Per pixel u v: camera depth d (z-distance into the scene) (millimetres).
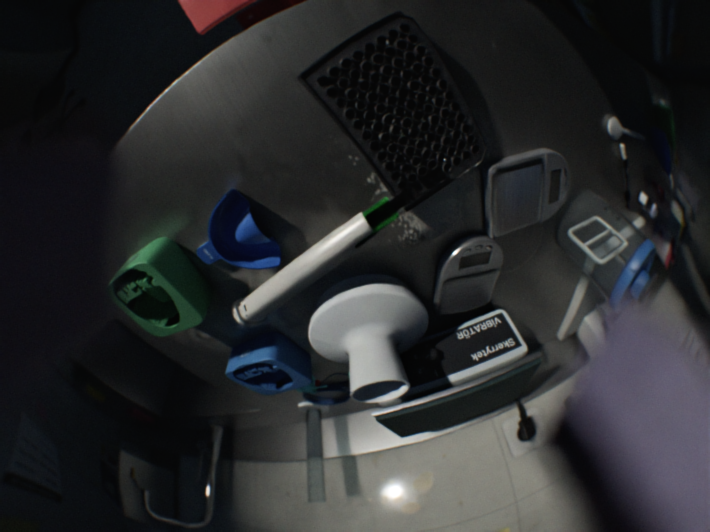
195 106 124
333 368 356
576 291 302
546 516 159
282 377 320
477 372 242
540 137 154
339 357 263
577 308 310
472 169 175
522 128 150
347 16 99
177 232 185
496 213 185
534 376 387
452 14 94
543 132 151
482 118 147
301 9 92
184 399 577
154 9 293
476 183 183
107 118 632
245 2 119
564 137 151
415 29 97
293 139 152
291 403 446
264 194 176
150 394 560
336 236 177
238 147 150
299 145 155
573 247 243
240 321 210
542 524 145
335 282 241
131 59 479
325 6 93
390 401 261
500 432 360
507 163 159
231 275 223
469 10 89
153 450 613
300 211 188
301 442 498
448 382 248
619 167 161
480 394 236
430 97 134
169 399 601
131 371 530
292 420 527
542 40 90
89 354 403
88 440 482
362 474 411
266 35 102
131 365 539
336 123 146
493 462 323
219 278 224
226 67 112
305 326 282
